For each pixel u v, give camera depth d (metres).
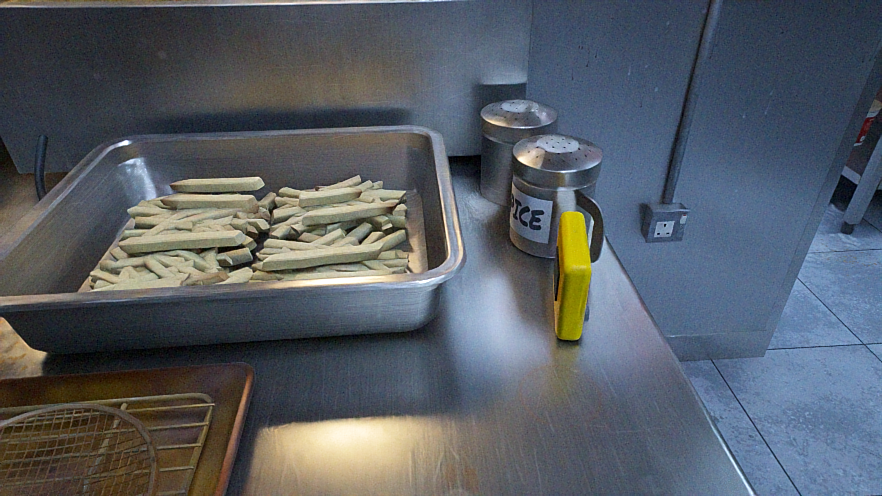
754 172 1.311
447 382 0.382
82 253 0.481
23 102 0.571
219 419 0.359
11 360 0.406
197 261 0.460
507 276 0.478
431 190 0.514
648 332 0.420
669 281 1.473
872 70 1.197
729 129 1.246
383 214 0.513
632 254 1.415
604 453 0.336
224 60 0.562
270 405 0.369
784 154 1.291
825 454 1.388
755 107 1.223
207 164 0.573
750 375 1.594
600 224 0.446
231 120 0.595
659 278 1.465
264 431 0.352
